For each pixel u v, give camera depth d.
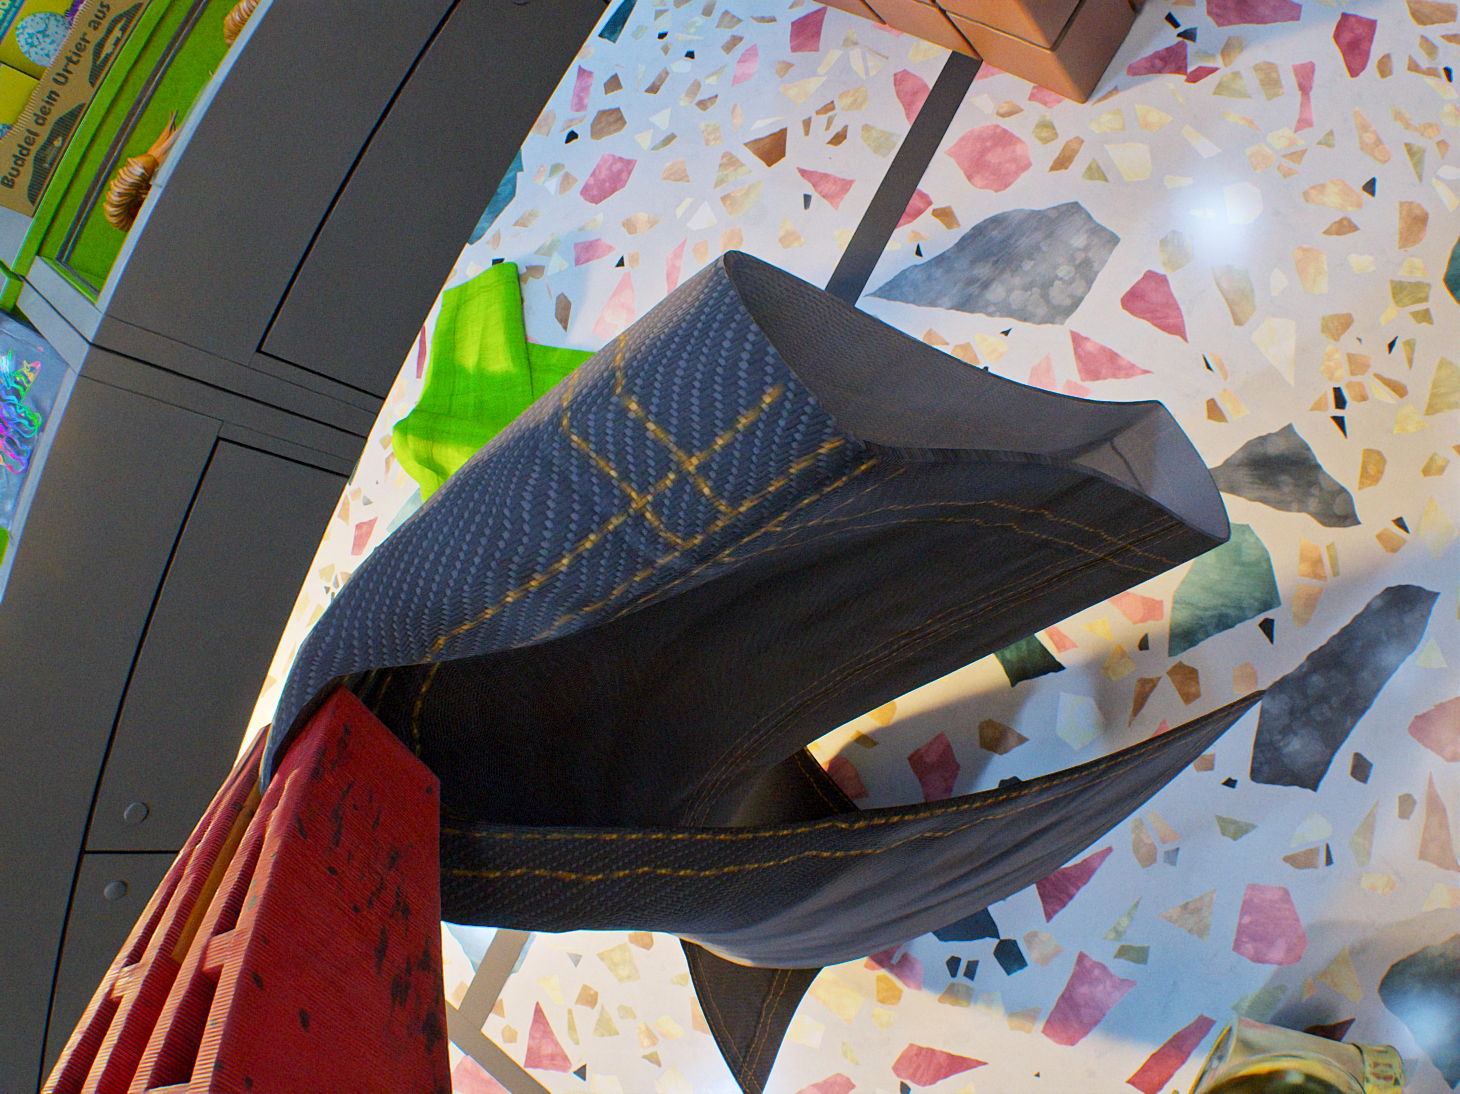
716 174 0.434
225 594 0.789
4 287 0.681
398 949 0.076
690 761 0.203
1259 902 0.291
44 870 0.723
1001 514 0.136
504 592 0.087
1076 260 0.354
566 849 0.106
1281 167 0.321
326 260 0.726
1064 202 0.360
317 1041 0.060
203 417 0.701
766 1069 0.313
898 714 0.360
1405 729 0.278
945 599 0.181
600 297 0.451
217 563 0.769
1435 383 0.287
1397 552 0.288
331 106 0.659
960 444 0.181
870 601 0.167
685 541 0.085
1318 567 0.300
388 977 0.072
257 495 0.775
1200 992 0.294
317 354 0.762
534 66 0.783
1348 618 0.293
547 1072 0.400
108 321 0.599
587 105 0.478
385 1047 0.066
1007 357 0.362
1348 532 0.297
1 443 0.675
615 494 0.083
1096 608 0.334
